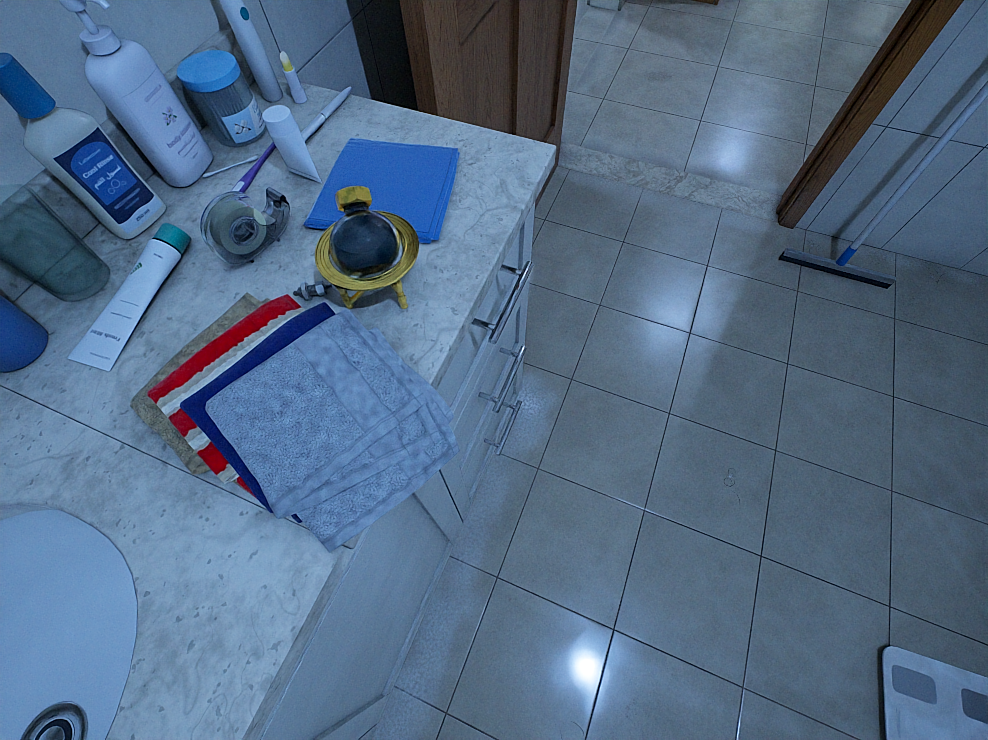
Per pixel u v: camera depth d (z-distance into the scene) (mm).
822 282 1567
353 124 657
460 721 1022
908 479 1253
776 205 1739
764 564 1160
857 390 1379
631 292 1561
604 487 1257
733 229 1686
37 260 525
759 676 1051
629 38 2287
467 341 645
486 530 1210
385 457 415
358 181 590
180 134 564
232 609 371
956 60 1154
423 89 780
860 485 1248
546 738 1005
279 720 443
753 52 2212
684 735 1004
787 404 1361
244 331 460
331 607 472
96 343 485
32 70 485
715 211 1730
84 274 536
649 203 1755
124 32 550
